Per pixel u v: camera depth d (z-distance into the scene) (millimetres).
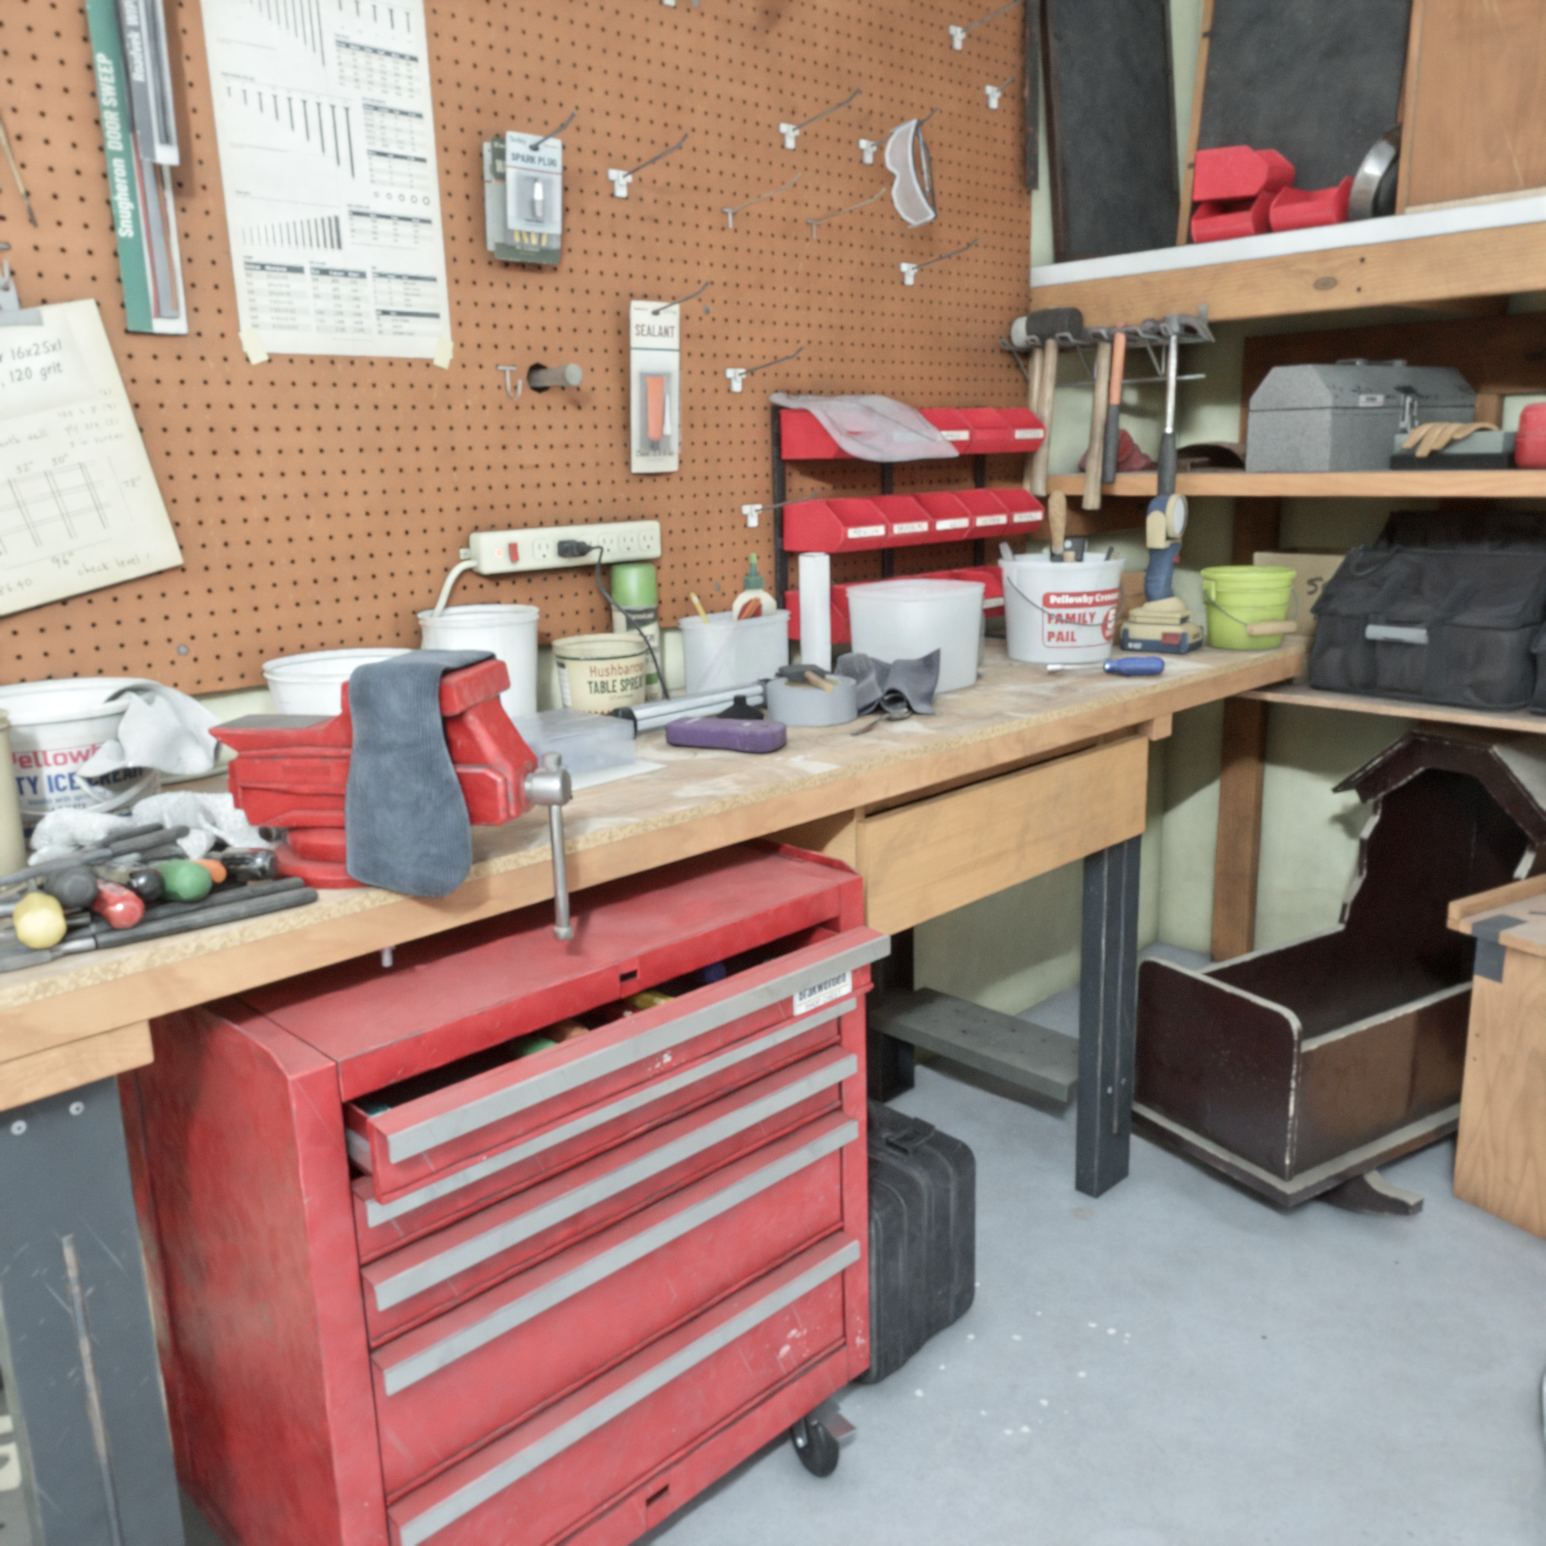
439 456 1696
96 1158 1035
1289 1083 1949
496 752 1136
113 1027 994
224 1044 1111
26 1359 1022
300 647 1631
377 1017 1130
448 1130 1045
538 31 1706
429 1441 1173
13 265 1340
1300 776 2941
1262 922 3071
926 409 2266
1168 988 2128
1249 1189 2189
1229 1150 2068
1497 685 2081
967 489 2454
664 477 1955
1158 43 2661
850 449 2026
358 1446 1118
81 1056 985
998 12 2182
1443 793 2511
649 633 1890
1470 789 2555
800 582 2029
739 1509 1559
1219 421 2925
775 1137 1432
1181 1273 1974
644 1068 1218
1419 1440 1640
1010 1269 1994
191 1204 1273
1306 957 2384
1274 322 2801
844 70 2084
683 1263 1365
